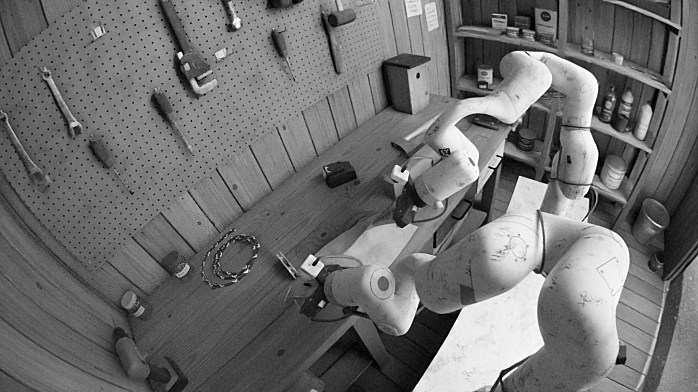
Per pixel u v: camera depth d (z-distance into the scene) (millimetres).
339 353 1216
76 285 588
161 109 652
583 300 160
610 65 913
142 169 695
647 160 1001
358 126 1337
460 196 916
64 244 549
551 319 181
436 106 1339
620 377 810
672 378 580
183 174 804
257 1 722
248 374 604
